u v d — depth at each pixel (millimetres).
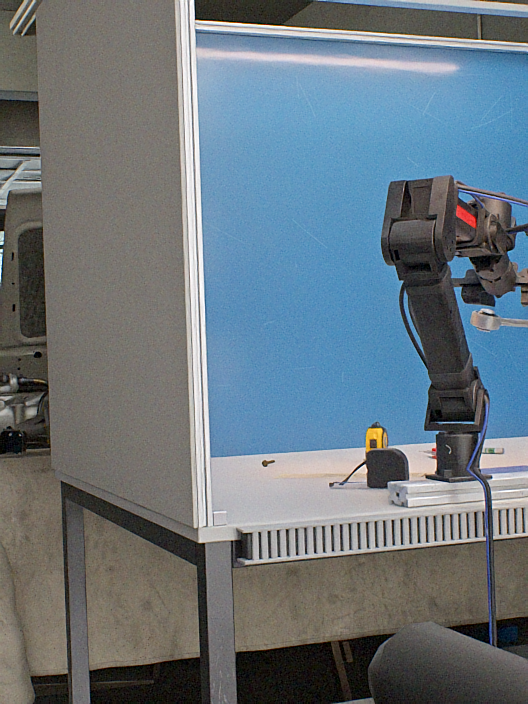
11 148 10516
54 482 2735
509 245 1847
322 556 1524
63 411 2285
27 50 9028
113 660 2777
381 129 2702
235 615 2875
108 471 1937
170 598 2815
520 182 2830
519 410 2821
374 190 2694
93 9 1929
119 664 2777
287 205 2618
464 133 2778
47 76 2326
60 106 2213
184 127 1499
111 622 2775
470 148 2783
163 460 1619
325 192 2651
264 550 1497
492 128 2805
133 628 2781
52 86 2281
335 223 2659
